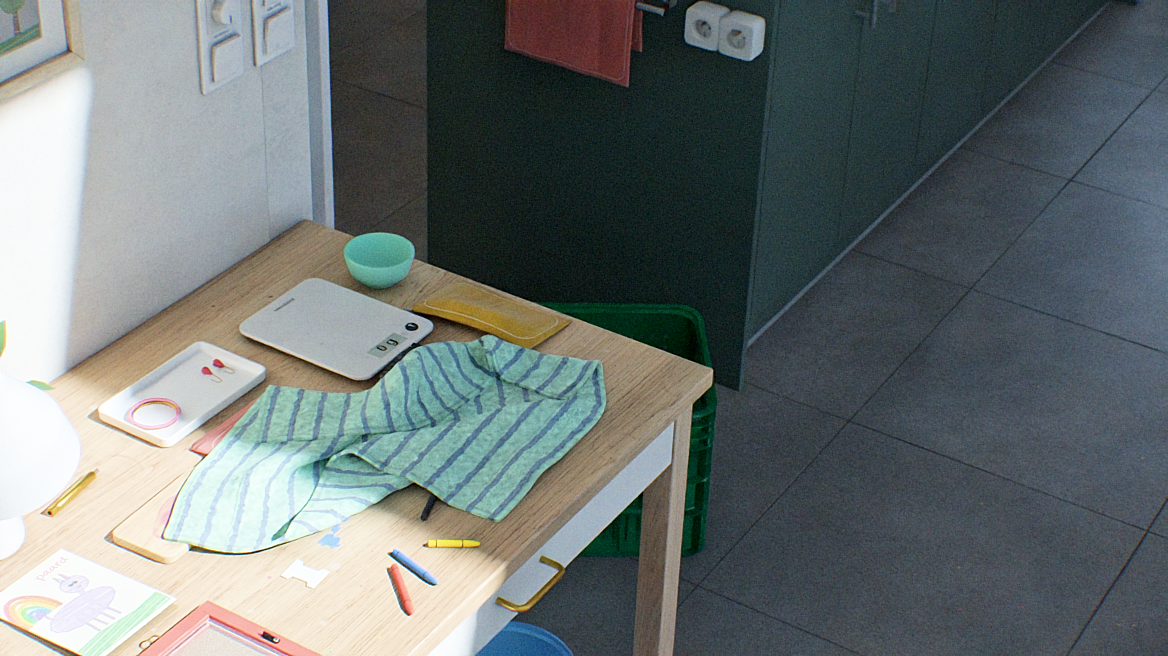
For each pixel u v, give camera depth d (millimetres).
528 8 3846
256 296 2881
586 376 2722
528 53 3890
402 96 5131
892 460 3908
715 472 3854
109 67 2598
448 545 2424
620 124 3947
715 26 3678
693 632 3470
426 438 2567
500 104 4087
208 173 2840
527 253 4225
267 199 2979
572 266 4174
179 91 2732
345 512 2455
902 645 3462
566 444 2604
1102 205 4793
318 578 2368
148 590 2324
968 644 3471
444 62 4118
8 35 2414
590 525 2649
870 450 3933
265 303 2866
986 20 4691
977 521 3758
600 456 2593
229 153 2867
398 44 5386
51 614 2289
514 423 2613
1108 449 3966
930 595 3576
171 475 2525
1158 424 4044
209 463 2524
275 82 2907
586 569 3599
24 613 2291
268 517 2456
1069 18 5265
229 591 2346
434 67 4138
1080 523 3765
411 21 5511
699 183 3908
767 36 3681
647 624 2989
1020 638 3489
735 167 3846
